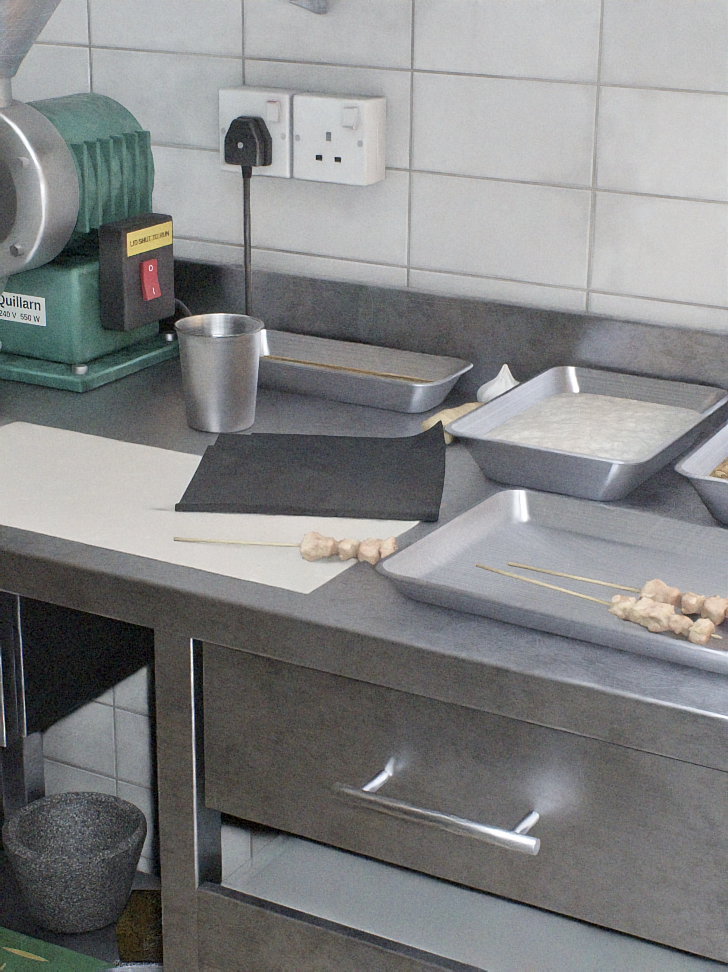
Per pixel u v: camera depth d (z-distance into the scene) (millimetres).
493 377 1882
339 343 1941
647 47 1725
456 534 1473
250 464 1664
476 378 1892
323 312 1960
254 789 1429
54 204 1824
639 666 1275
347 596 1388
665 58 1719
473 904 1876
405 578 1357
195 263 2024
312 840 1626
